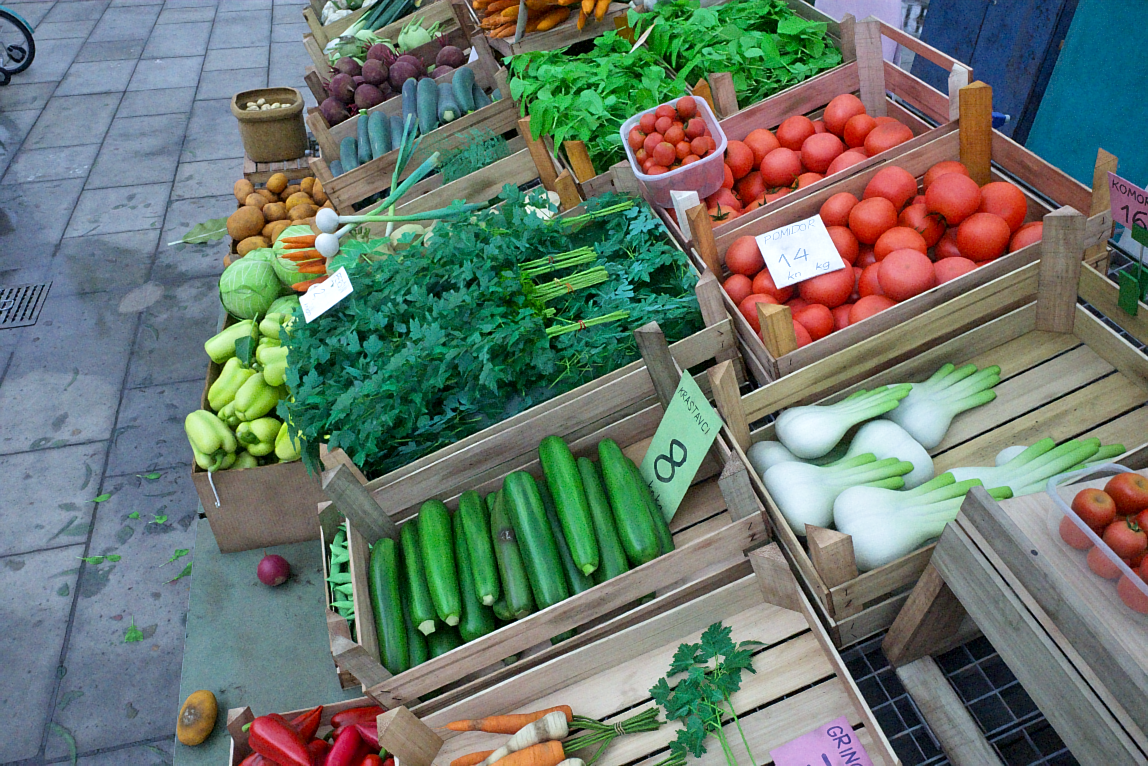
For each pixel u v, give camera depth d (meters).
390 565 1.074
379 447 1.134
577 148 1.487
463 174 1.800
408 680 0.926
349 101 2.118
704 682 0.933
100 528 2.236
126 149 4.148
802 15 1.684
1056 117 1.370
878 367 1.125
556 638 0.999
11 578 2.097
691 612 0.948
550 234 1.275
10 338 2.891
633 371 1.149
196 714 1.397
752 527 0.923
